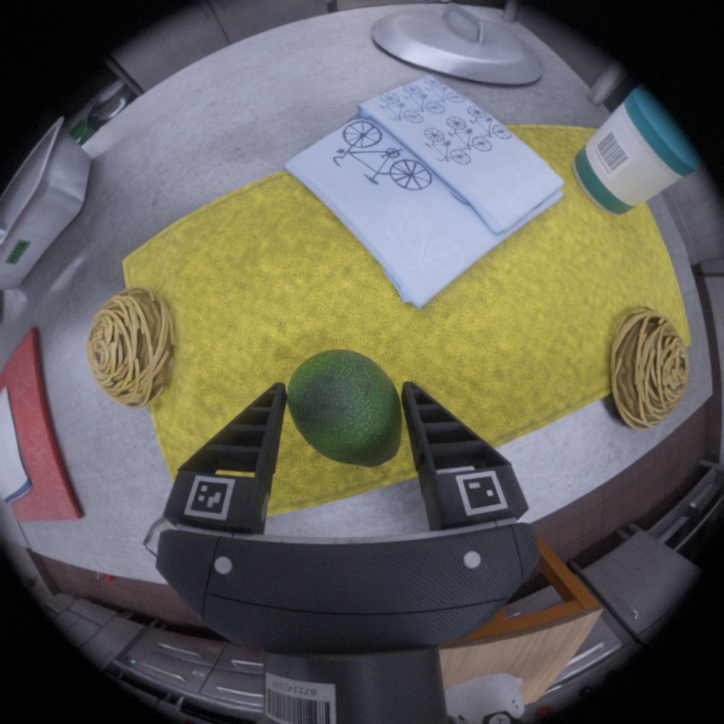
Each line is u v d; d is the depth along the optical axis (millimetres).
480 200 188
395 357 213
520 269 204
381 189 202
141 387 202
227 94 224
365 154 203
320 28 215
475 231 195
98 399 240
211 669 822
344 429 138
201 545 72
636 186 136
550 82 195
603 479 203
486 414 208
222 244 221
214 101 226
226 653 964
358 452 148
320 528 223
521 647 269
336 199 201
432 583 67
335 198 201
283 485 220
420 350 211
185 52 738
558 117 197
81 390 242
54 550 267
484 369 208
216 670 819
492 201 188
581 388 202
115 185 237
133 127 236
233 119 224
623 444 201
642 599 520
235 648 1011
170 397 227
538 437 209
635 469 1042
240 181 223
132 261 230
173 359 223
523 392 206
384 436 150
